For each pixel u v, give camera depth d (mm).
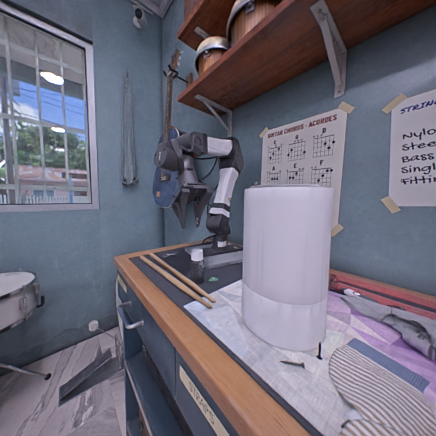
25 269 1028
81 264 1203
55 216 1100
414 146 438
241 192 875
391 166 470
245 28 556
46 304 1098
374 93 490
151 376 640
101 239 1272
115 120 1283
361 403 182
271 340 267
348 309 358
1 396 892
